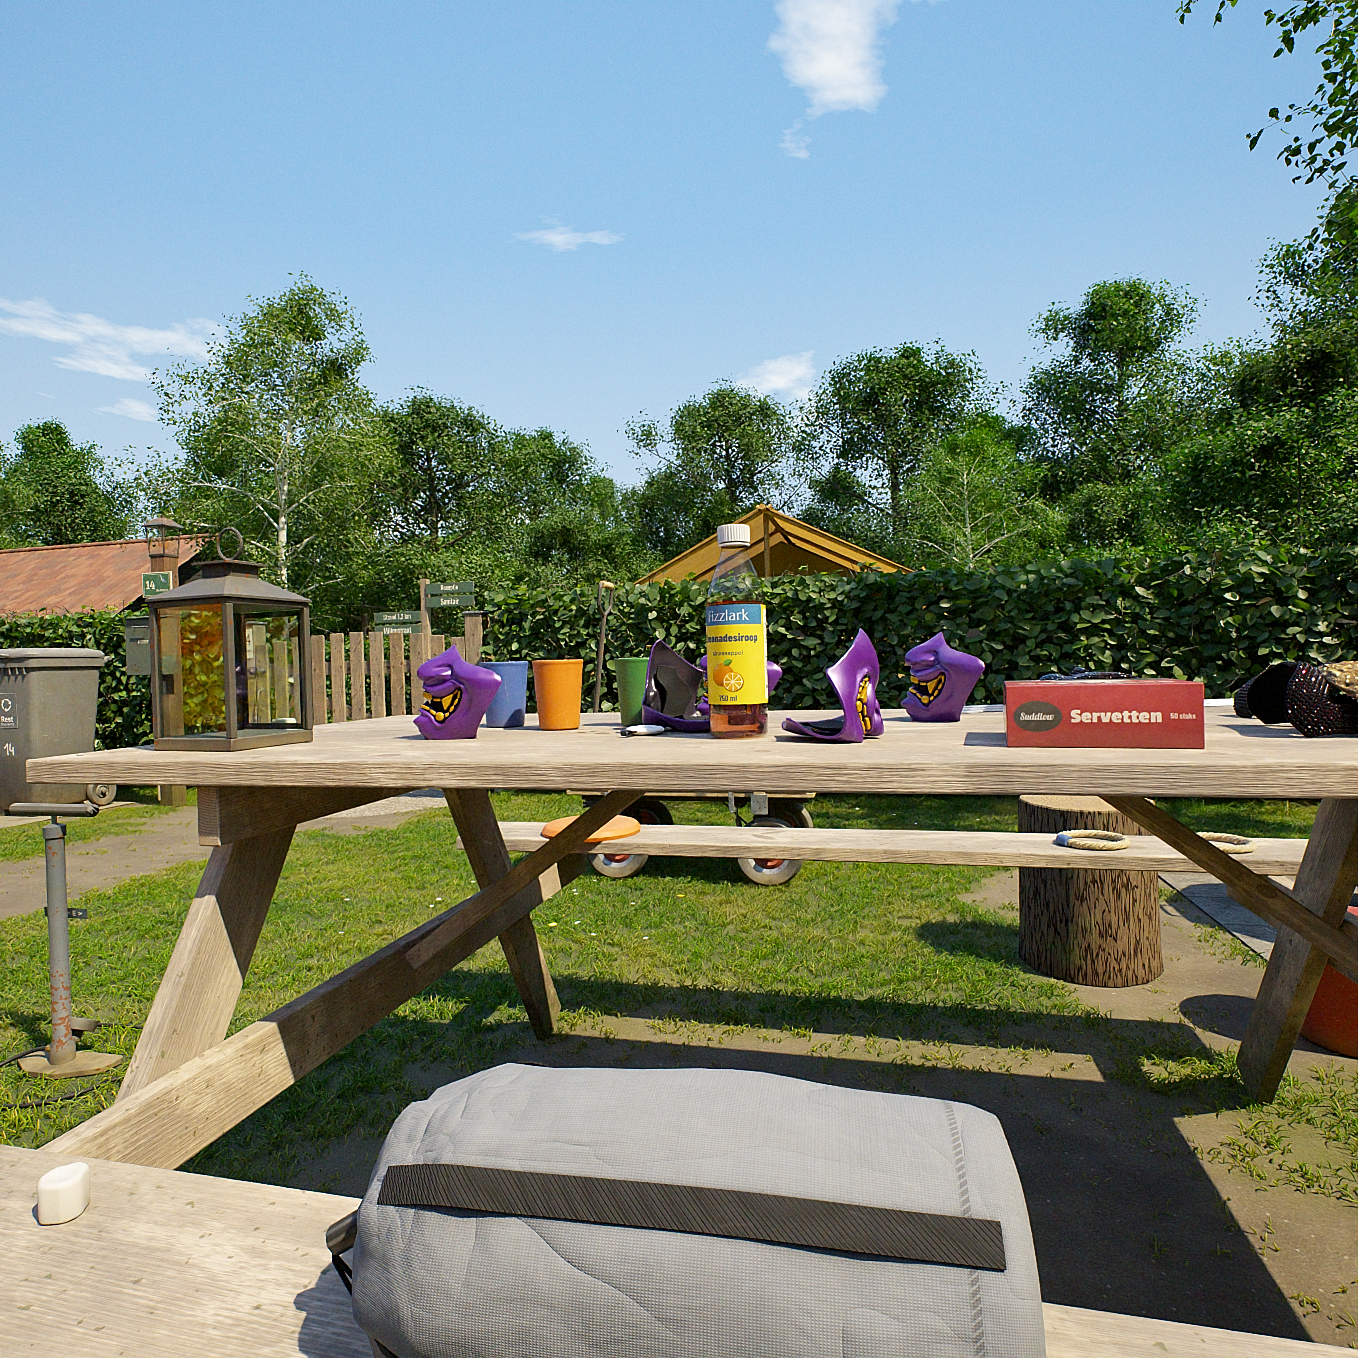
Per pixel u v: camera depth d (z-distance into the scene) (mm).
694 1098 442
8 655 5031
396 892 3145
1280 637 4286
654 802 3589
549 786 802
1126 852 1604
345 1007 1130
